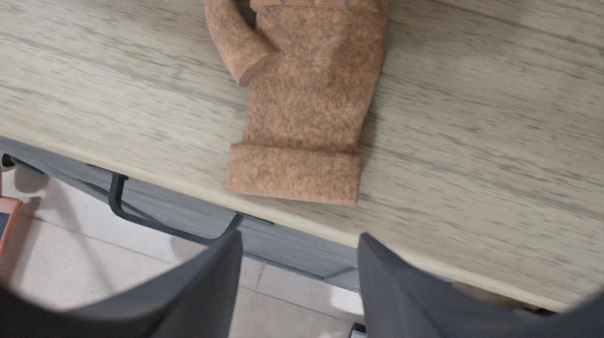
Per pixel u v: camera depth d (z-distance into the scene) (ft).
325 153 0.683
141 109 0.777
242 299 3.178
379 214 0.738
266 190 0.679
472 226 0.739
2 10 0.826
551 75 0.832
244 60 0.738
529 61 0.839
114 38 0.818
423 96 0.808
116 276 3.190
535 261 0.726
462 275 0.725
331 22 0.762
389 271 0.328
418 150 0.776
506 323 0.205
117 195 1.068
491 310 0.243
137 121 0.770
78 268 3.196
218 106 0.785
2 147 1.350
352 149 0.703
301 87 0.735
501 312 0.238
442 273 0.764
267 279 3.227
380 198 0.747
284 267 2.854
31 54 0.801
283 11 0.776
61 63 0.798
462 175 0.765
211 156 0.757
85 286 3.161
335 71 0.739
